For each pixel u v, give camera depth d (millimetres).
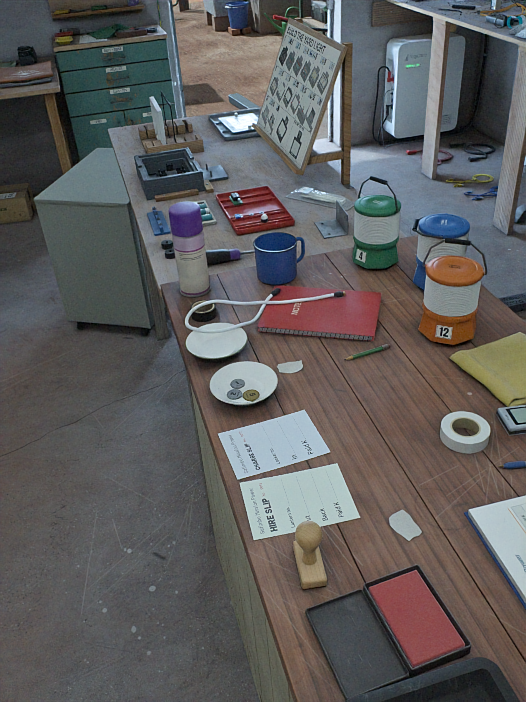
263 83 6118
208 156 2099
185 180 1843
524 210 3499
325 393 1068
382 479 913
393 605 743
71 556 1970
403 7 4195
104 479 2214
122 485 2187
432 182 4045
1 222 3922
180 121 2281
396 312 1245
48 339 2910
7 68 3492
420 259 1270
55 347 2857
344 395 1061
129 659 1701
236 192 1787
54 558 1968
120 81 3707
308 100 1774
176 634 1748
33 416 2497
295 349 1170
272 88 2021
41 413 2508
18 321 3044
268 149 2118
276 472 936
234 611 1694
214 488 1485
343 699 677
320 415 1026
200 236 1271
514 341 1135
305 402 1053
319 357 1146
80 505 2128
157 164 1989
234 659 1683
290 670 705
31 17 3697
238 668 1663
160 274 1500
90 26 3801
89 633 1766
